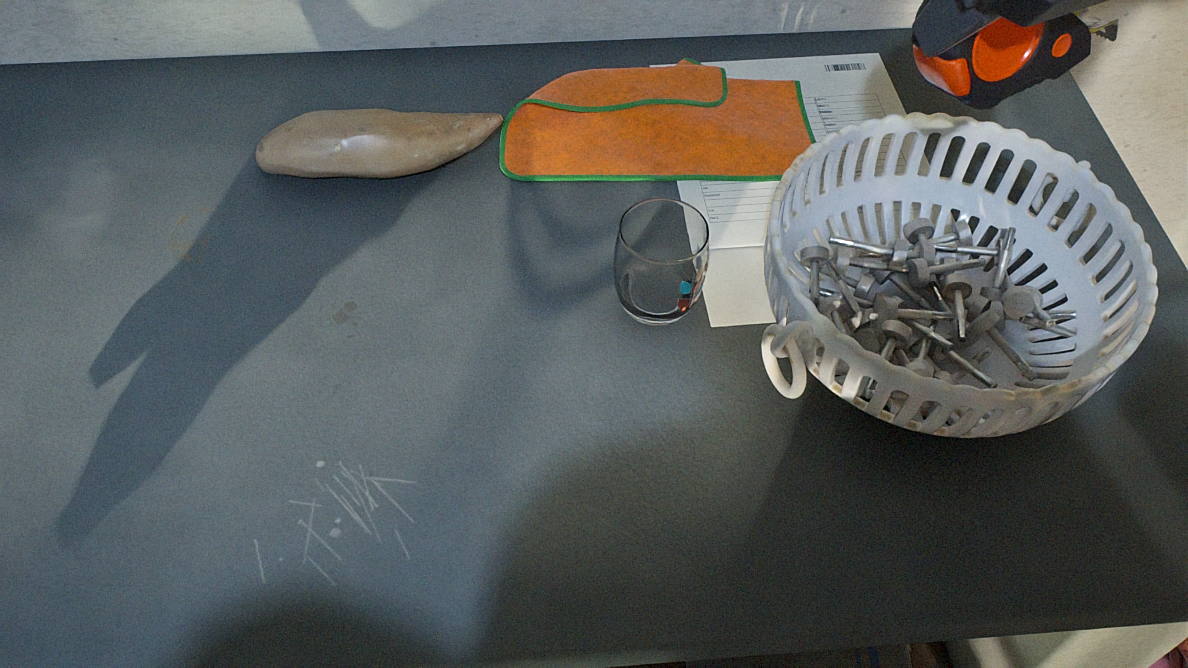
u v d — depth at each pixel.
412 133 0.786
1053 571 0.621
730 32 0.943
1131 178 0.832
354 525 0.633
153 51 0.908
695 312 0.740
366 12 0.894
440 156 0.801
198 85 0.887
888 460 0.667
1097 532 0.638
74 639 0.587
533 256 0.771
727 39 0.937
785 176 0.678
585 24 0.923
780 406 0.692
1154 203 1.181
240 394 0.692
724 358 0.716
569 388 0.698
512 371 0.706
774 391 0.699
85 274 0.754
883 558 0.625
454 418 0.682
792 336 0.610
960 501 0.649
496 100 0.880
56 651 0.583
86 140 0.843
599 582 0.613
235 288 0.748
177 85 0.887
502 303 0.743
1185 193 1.172
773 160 0.827
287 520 0.635
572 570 0.617
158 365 0.705
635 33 0.935
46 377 0.698
